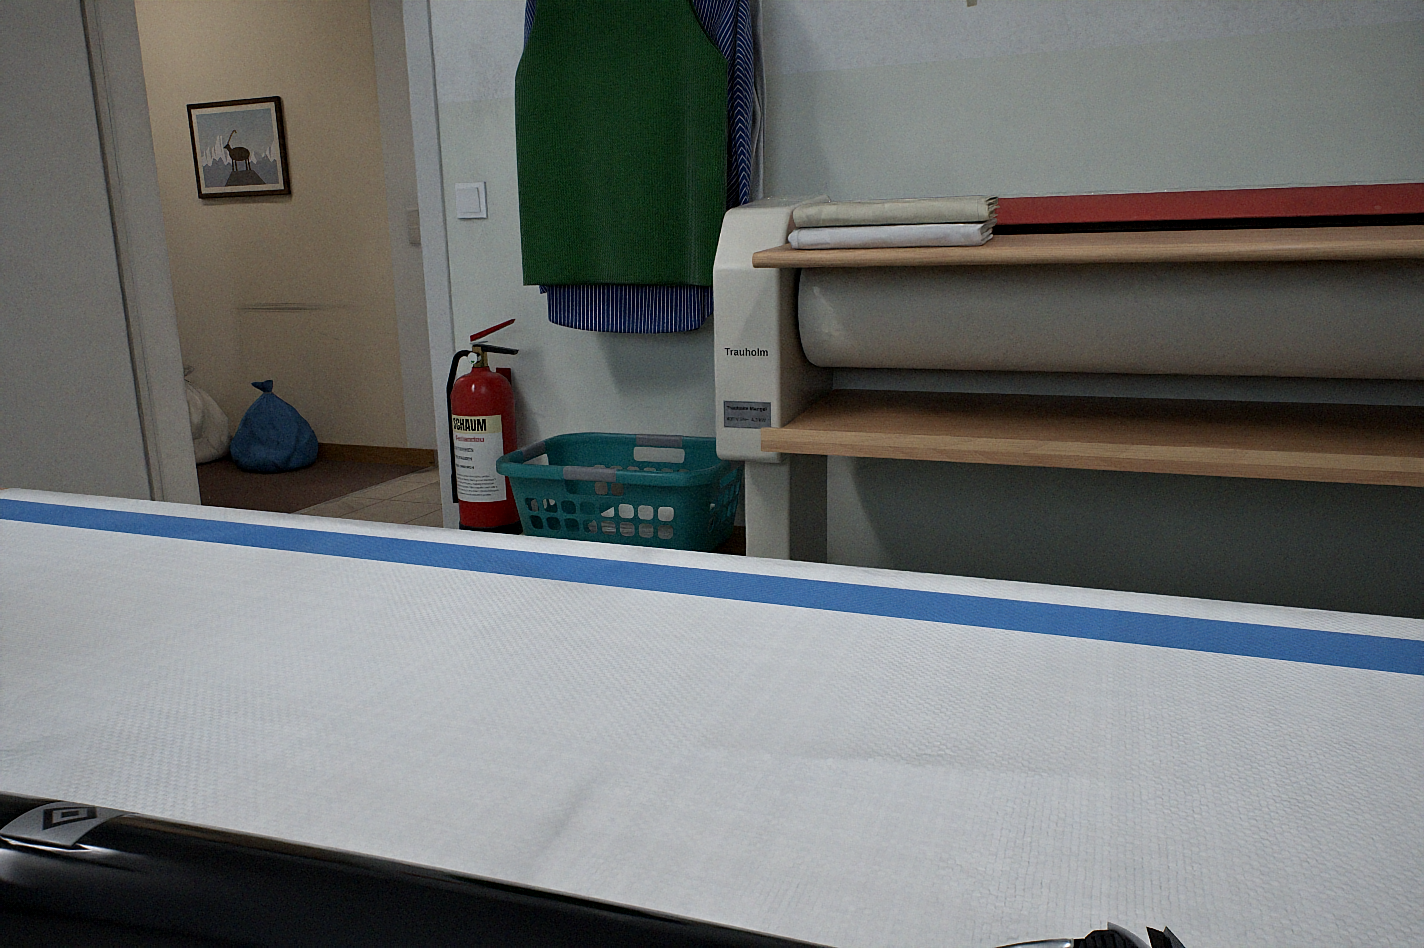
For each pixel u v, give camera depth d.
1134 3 1.838
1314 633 0.164
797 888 0.103
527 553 0.217
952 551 2.171
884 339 1.617
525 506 2.040
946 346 1.590
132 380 2.881
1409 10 1.696
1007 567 2.136
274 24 4.575
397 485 4.391
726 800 0.119
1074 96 1.904
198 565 0.215
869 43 2.016
